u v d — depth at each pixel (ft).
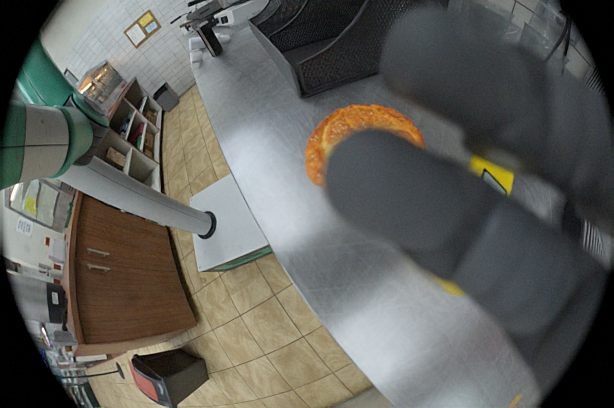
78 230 1.168
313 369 2.233
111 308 1.152
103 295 1.142
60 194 1.062
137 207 1.347
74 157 0.249
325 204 0.379
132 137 4.804
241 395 2.043
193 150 5.099
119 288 1.531
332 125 0.414
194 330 2.840
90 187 0.775
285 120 0.503
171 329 1.995
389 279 0.293
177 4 3.642
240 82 0.677
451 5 0.587
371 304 0.281
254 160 0.466
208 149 4.898
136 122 4.928
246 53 0.844
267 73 0.656
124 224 2.394
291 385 2.116
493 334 0.165
